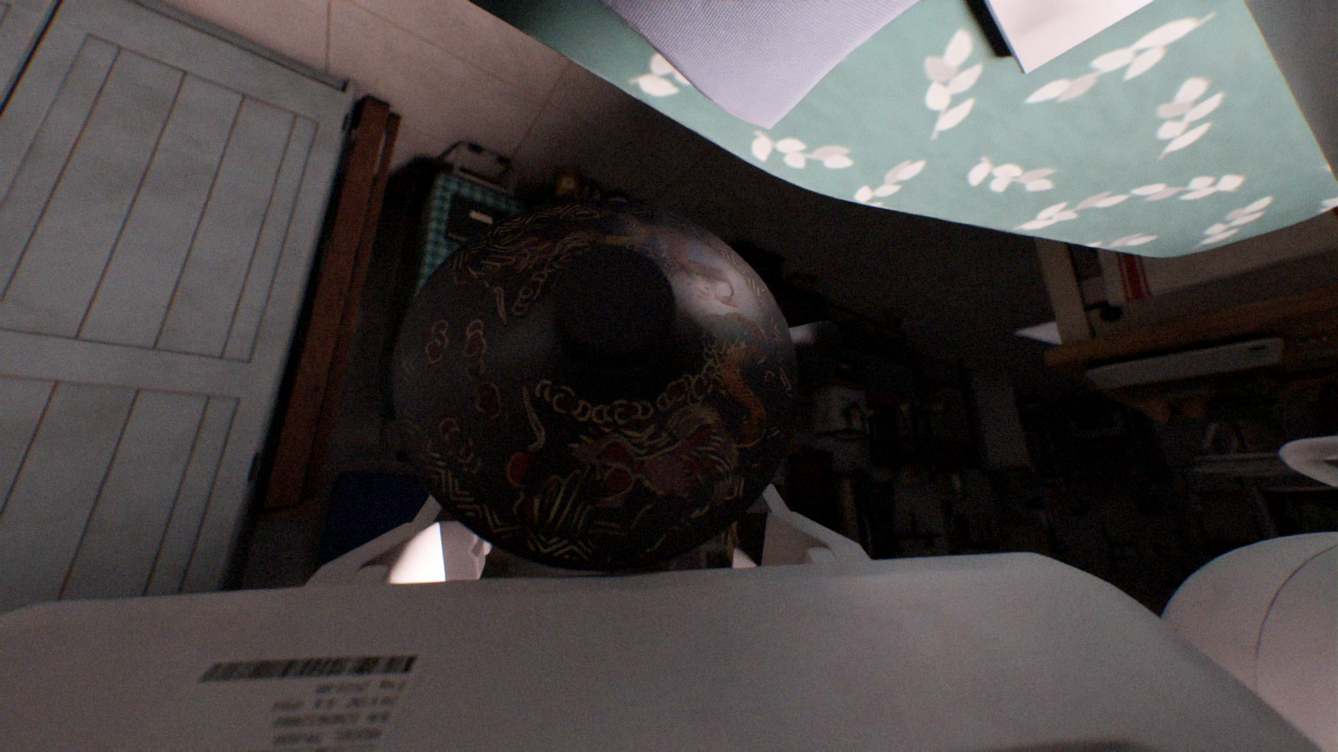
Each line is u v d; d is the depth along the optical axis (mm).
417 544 111
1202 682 72
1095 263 2230
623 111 1384
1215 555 3919
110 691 63
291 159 1124
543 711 63
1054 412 4987
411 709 62
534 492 86
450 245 1374
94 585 801
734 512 95
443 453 89
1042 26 219
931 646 76
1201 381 939
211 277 984
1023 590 89
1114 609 86
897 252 2131
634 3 221
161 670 66
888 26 233
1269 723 67
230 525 906
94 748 57
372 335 1587
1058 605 86
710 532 93
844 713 65
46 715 60
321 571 96
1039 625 81
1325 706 96
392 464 1528
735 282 113
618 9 223
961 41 240
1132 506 4736
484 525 87
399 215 1735
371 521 1384
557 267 94
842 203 1797
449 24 1134
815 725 63
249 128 1090
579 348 78
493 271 100
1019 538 5257
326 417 1105
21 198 861
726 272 114
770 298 117
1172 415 1140
